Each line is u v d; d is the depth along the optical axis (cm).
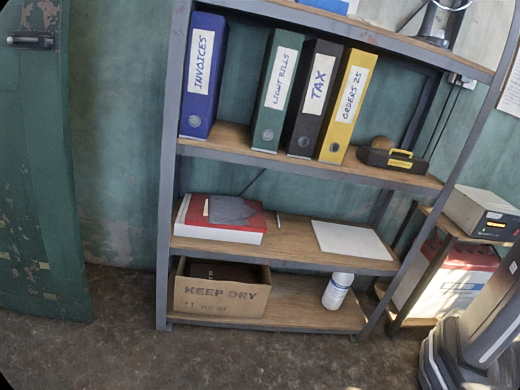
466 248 129.9
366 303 145.8
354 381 103.8
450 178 84.8
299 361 108.1
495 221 99.4
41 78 60.3
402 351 120.8
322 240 107.4
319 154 80.2
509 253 90.3
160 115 100.9
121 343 98.2
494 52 97.8
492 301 87.7
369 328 117.3
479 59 99.0
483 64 100.0
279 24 88.3
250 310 108.9
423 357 108.0
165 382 89.6
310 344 116.5
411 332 132.3
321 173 81.0
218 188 116.7
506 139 116.4
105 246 126.0
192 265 122.0
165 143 72.7
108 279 123.7
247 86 98.7
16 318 93.1
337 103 73.2
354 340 122.0
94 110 97.8
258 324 110.2
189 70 66.6
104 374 86.2
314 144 78.1
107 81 93.6
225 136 83.5
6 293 89.9
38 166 70.2
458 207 110.3
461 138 114.6
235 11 83.1
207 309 106.8
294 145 77.6
